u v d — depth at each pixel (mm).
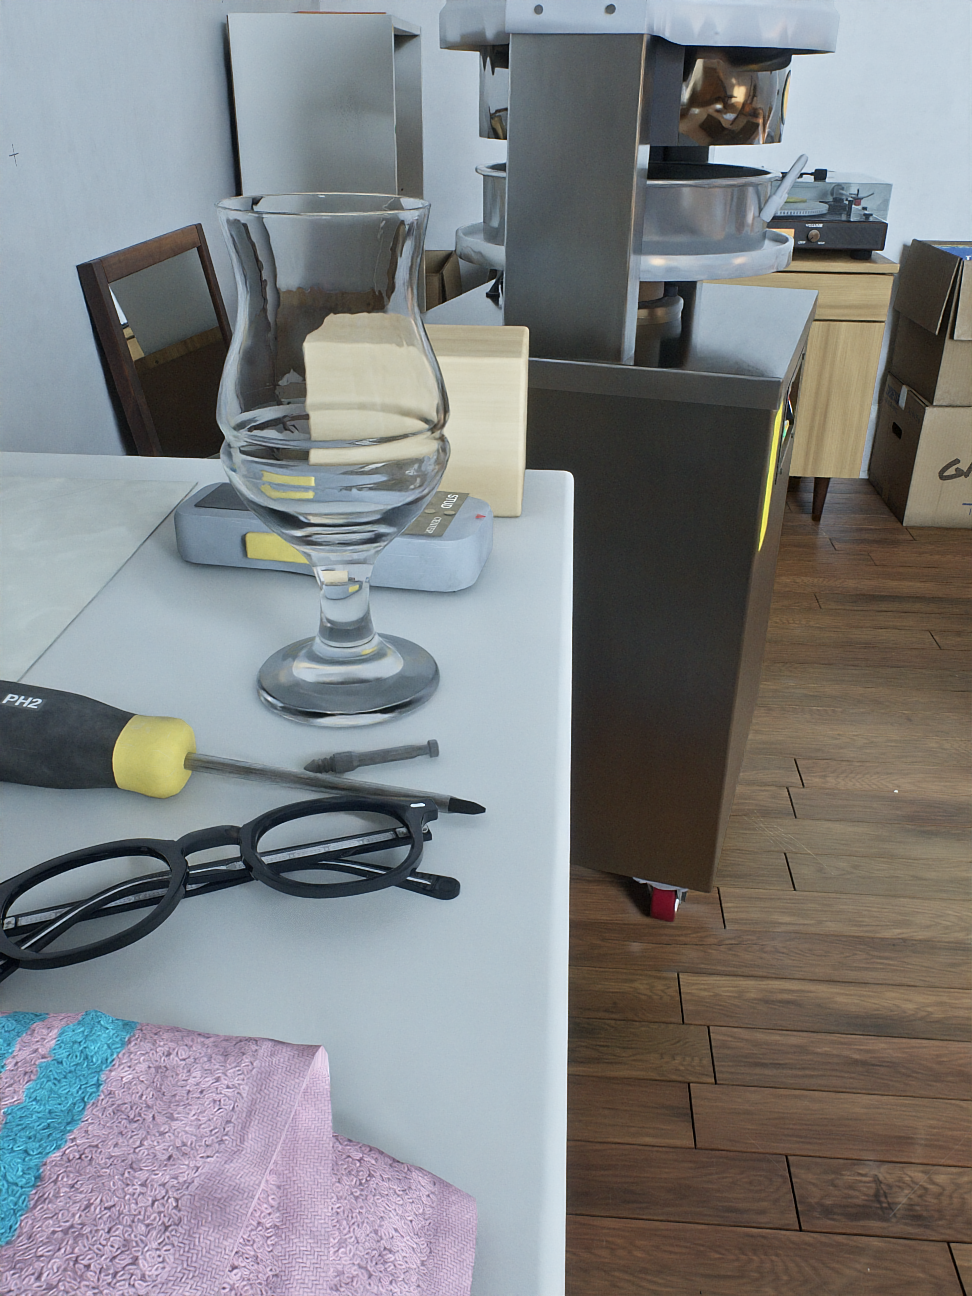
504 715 423
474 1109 260
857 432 2555
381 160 1946
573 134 994
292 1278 191
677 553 1124
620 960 1349
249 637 479
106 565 545
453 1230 218
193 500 547
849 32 2590
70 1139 200
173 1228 186
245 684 442
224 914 320
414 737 408
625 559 1145
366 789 361
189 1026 282
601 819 1298
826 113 2670
